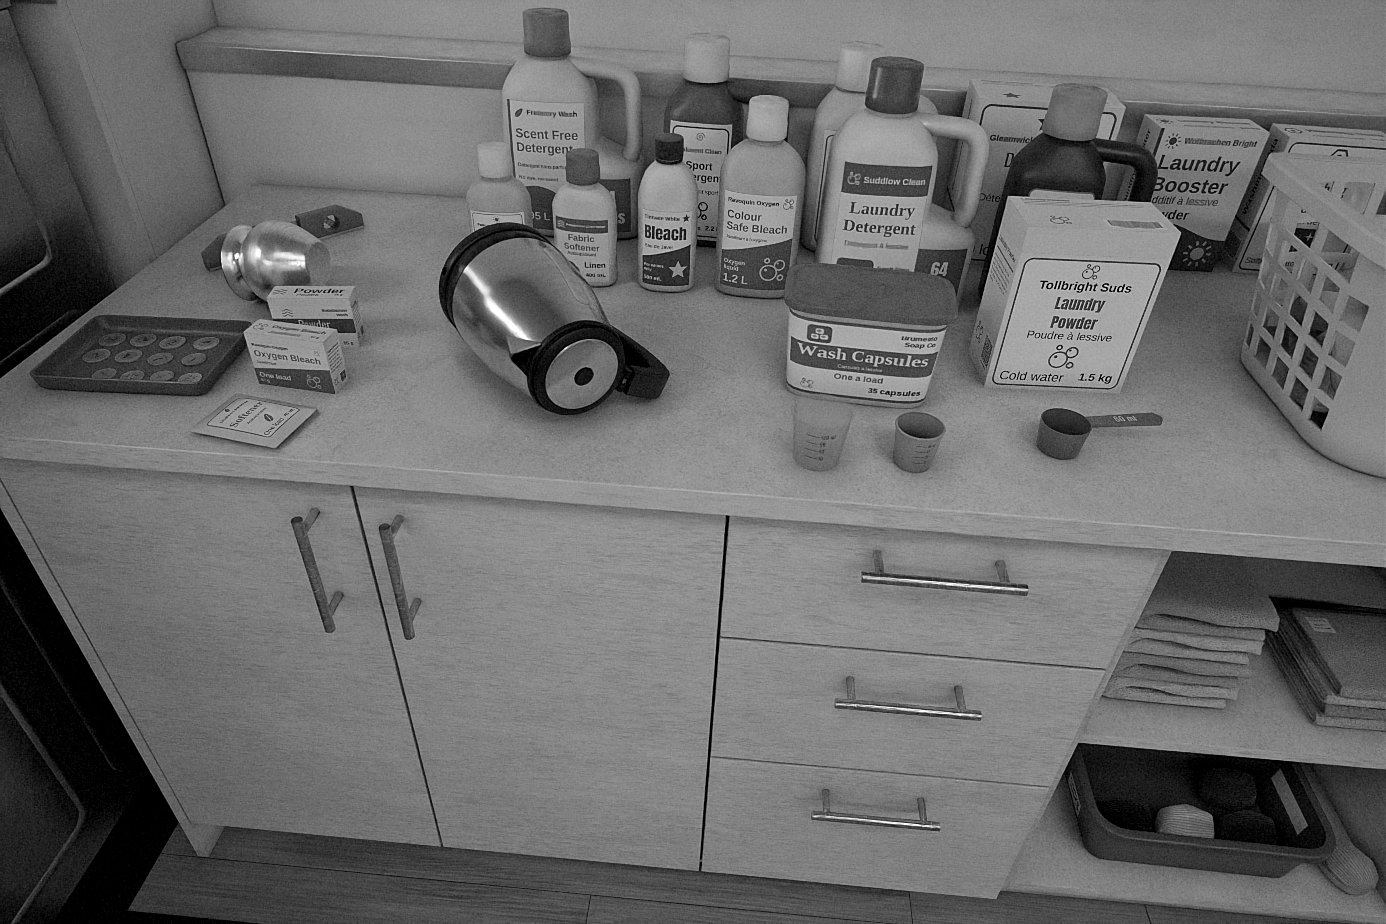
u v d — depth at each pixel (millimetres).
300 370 984
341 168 1453
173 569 1050
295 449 914
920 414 925
